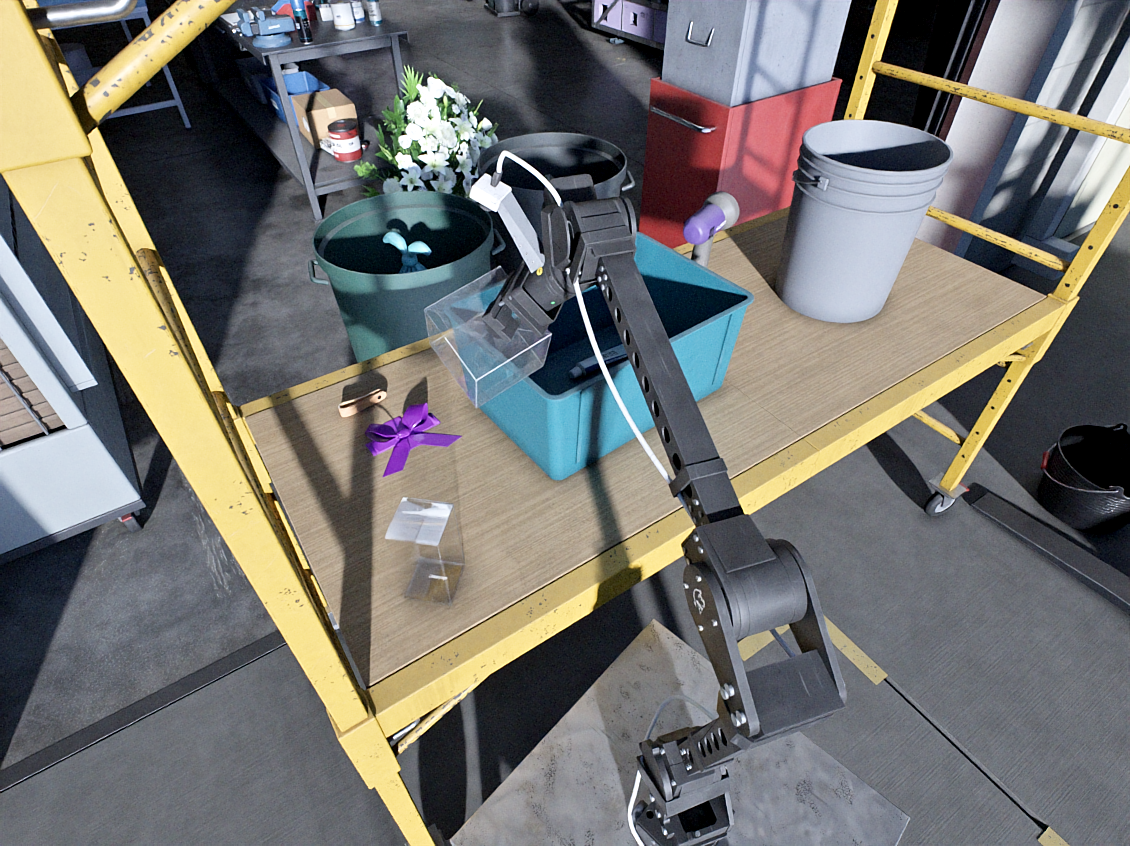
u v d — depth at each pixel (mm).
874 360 1420
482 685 1778
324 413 1309
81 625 1919
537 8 7499
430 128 2849
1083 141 2766
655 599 1966
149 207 3953
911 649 1843
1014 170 2751
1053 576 2013
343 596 1004
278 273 3375
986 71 2409
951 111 2563
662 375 589
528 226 771
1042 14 2206
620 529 1093
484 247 1951
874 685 1769
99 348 2516
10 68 315
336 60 6256
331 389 1363
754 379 1376
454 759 1640
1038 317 1537
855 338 1479
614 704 997
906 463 2364
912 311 1556
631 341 615
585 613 1055
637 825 826
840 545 2104
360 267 2253
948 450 2410
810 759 938
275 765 1633
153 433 2511
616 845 862
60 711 1735
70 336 1858
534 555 1056
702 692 1010
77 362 1758
